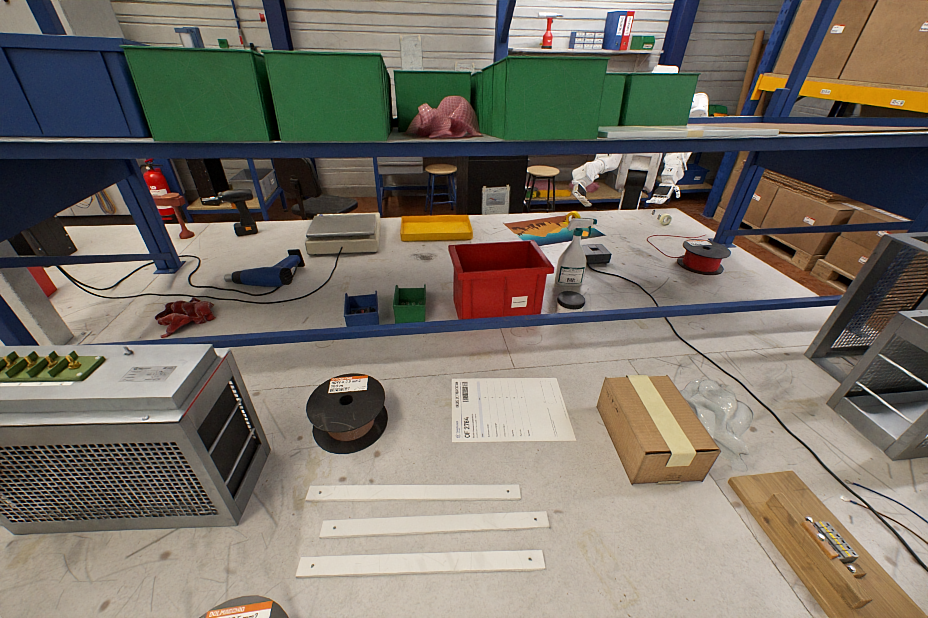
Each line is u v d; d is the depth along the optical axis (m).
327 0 3.778
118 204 3.573
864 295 1.094
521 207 3.153
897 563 0.749
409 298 1.436
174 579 0.699
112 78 0.773
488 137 0.921
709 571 0.726
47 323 1.140
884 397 1.050
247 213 1.838
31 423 0.596
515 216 2.140
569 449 0.931
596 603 0.680
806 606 0.687
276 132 0.825
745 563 0.739
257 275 1.445
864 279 1.060
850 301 1.100
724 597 0.694
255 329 1.280
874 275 1.057
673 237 1.950
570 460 0.907
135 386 0.622
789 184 3.595
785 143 0.963
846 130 0.991
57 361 0.645
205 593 0.682
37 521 0.735
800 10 3.384
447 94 1.099
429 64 4.173
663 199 2.165
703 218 4.479
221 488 0.717
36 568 0.712
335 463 0.888
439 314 1.370
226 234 1.870
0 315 0.909
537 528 0.777
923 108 2.618
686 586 0.705
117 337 1.234
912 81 2.683
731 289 1.550
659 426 0.854
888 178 1.225
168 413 0.614
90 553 0.732
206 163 3.492
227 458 0.754
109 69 0.767
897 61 2.758
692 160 5.173
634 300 1.471
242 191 1.782
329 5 3.800
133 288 1.466
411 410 1.017
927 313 0.897
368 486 0.836
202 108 0.741
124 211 3.612
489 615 0.663
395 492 0.826
